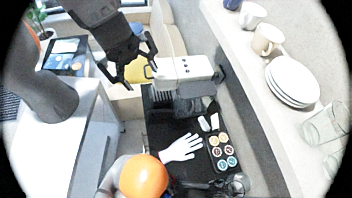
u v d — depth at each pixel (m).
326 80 0.348
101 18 0.246
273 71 0.340
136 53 0.337
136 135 1.679
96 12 0.233
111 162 1.324
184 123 0.848
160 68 0.696
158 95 0.886
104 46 0.290
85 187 1.101
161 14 1.501
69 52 1.595
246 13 0.423
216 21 0.477
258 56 0.418
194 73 0.705
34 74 0.508
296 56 0.426
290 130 0.312
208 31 0.945
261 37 0.373
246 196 0.761
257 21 0.436
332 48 0.315
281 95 0.338
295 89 0.339
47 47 1.597
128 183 0.356
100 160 1.217
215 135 0.825
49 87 0.597
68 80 0.856
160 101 0.849
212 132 0.843
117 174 0.398
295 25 0.408
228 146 0.780
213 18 0.488
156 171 0.368
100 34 0.270
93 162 1.201
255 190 0.688
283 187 0.522
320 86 0.367
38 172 0.601
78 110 0.776
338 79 0.314
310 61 0.385
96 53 2.190
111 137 1.420
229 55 0.436
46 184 0.585
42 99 0.597
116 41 0.284
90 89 0.846
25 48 0.442
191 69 0.715
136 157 0.408
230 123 0.848
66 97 0.708
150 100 0.870
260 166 0.644
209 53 0.976
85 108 0.787
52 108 0.661
